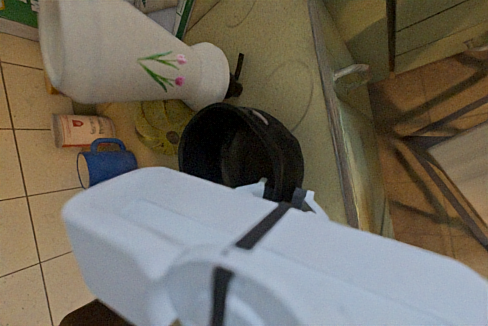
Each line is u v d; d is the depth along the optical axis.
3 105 0.427
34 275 0.427
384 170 0.898
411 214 0.859
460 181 0.167
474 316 0.070
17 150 0.433
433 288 0.078
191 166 0.219
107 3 0.106
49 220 0.457
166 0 0.301
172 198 0.114
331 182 0.194
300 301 0.062
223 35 0.252
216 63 0.178
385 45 0.485
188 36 0.292
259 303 0.064
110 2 0.108
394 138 0.862
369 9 0.340
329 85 0.201
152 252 0.072
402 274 0.083
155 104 0.216
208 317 0.074
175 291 0.082
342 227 0.107
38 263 0.434
